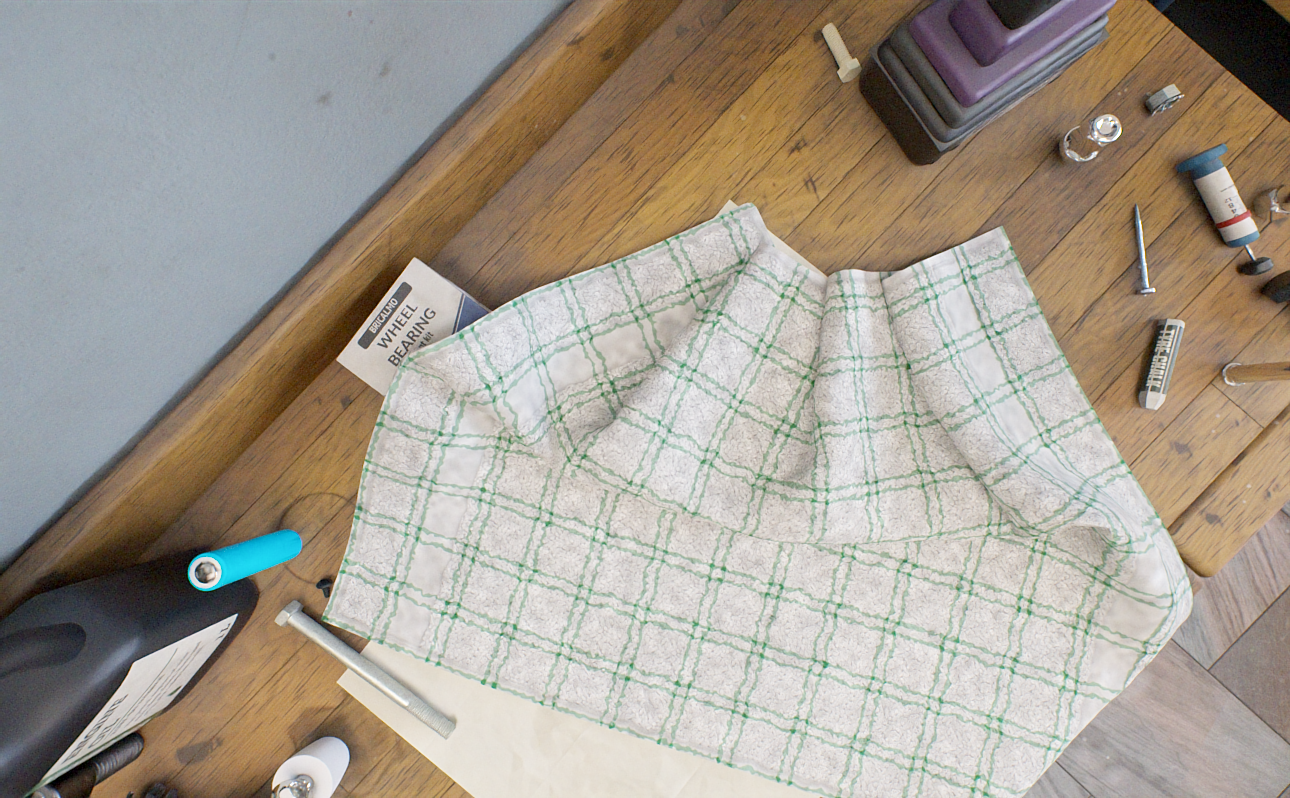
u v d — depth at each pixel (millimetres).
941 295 390
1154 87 413
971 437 375
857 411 382
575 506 399
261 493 405
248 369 339
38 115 193
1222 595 1241
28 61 181
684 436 376
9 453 283
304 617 392
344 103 280
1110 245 409
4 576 334
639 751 397
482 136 346
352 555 397
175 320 298
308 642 401
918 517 383
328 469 405
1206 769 1229
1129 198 410
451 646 396
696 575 397
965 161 412
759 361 392
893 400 399
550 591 397
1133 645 389
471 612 397
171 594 345
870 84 393
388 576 398
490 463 387
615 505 399
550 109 382
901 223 410
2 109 185
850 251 410
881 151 412
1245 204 410
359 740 399
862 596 396
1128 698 1234
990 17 316
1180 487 404
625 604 397
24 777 291
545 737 398
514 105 347
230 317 328
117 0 186
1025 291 404
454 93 334
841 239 410
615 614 396
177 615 337
